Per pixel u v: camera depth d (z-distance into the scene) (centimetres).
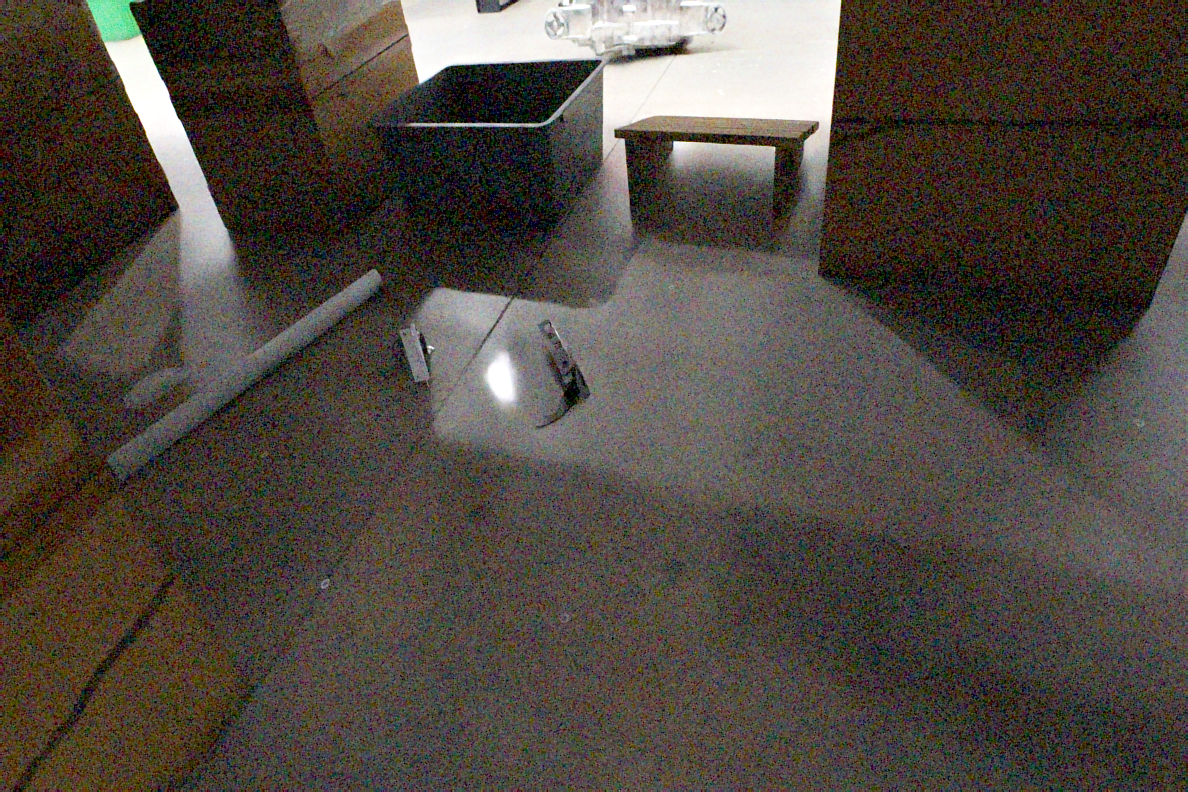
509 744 64.4
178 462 103.9
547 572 78.1
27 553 50.0
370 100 156.6
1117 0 77.5
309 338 121.2
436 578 80.0
